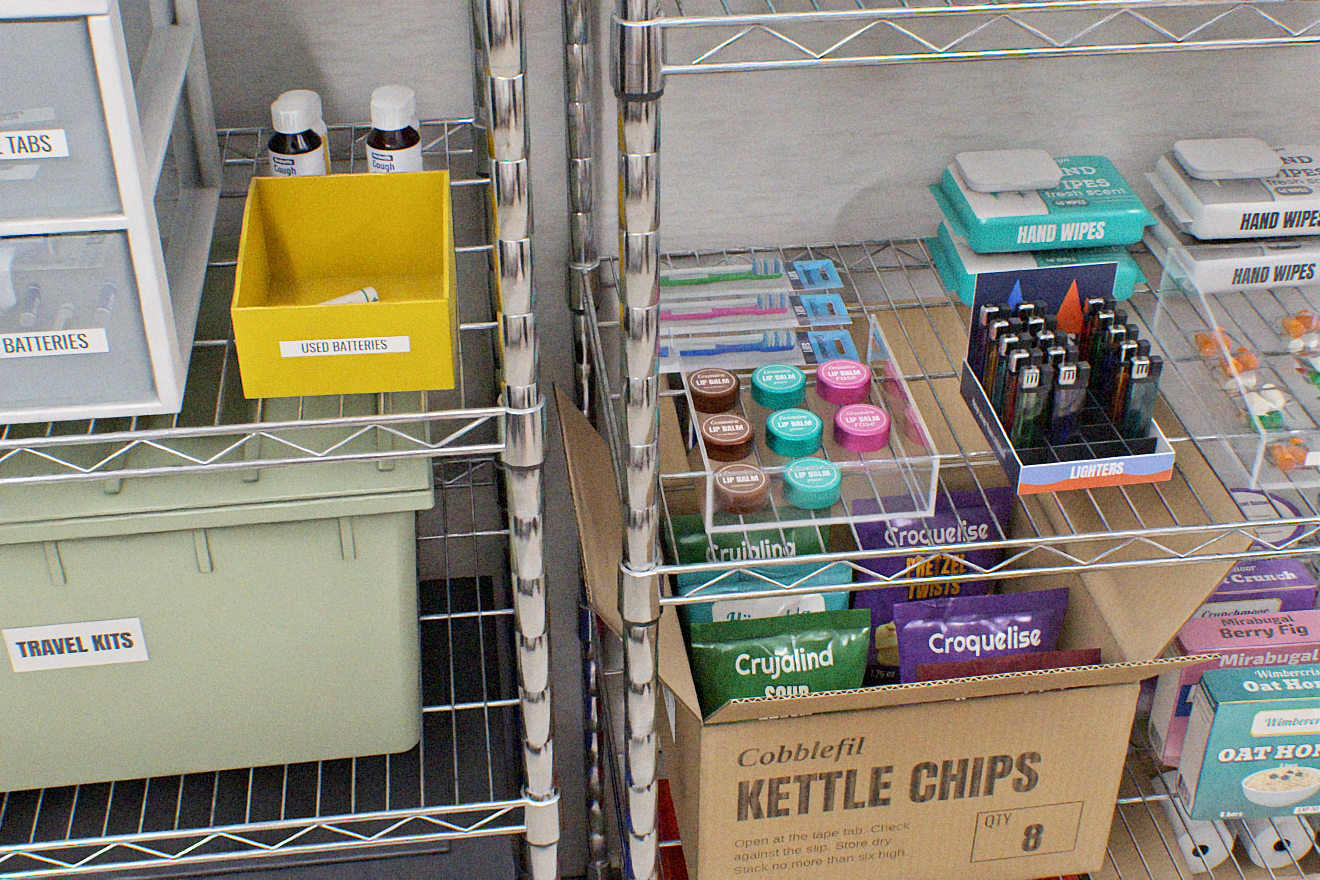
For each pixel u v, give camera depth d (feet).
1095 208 4.626
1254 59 4.980
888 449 5.089
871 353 5.099
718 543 4.957
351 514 3.753
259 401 3.551
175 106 3.711
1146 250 5.238
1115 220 4.633
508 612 4.761
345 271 3.952
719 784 4.328
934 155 5.020
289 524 3.797
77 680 3.979
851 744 4.319
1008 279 4.242
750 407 5.044
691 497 5.038
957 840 4.570
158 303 3.365
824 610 4.808
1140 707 5.243
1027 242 4.636
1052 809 4.557
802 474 4.000
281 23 4.558
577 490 4.352
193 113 4.186
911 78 4.876
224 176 4.775
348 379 3.551
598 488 4.538
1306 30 3.291
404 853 4.518
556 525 5.587
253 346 3.488
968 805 4.500
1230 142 4.872
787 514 5.001
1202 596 4.248
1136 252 5.232
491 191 3.276
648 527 3.741
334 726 4.187
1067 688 4.495
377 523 3.831
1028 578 5.115
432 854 4.537
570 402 4.761
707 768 4.291
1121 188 4.714
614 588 4.174
